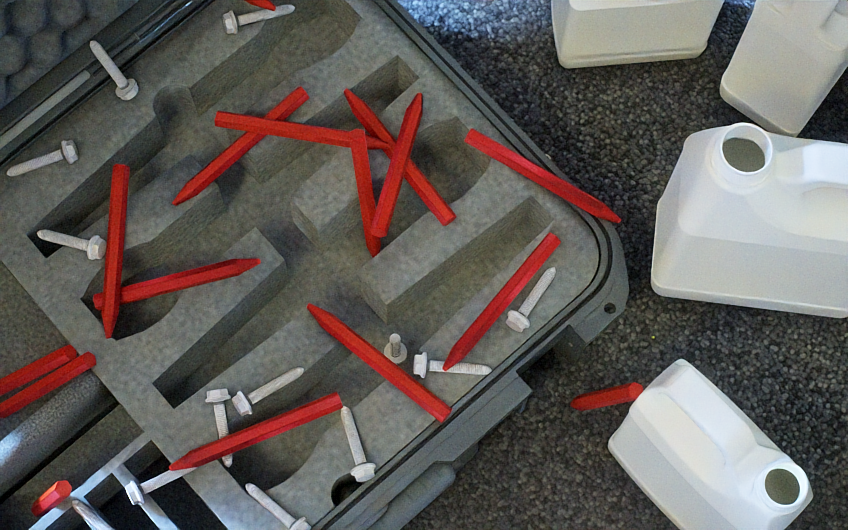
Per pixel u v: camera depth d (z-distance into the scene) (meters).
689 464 1.088
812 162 1.060
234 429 1.182
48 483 1.212
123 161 1.228
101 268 1.183
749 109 1.288
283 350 1.168
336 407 1.149
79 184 1.199
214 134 1.273
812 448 1.243
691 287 1.233
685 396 1.061
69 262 1.183
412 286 1.185
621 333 1.266
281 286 1.231
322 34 1.297
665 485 1.158
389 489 1.142
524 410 1.248
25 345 1.241
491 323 1.161
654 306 1.272
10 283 1.254
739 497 1.065
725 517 1.095
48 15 1.151
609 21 1.237
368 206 1.196
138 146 1.229
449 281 1.244
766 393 1.255
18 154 1.205
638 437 1.132
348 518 1.134
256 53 1.261
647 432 1.107
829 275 1.165
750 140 1.137
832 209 1.097
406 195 1.262
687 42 1.290
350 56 1.229
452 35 1.331
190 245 1.248
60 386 1.233
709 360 1.261
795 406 1.252
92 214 1.254
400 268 1.186
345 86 1.223
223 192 1.260
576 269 1.187
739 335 1.267
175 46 1.230
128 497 1.211
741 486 1.064
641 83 1.322
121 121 1.213
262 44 1.256
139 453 1.156
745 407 1.251
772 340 1.266
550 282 1.179
